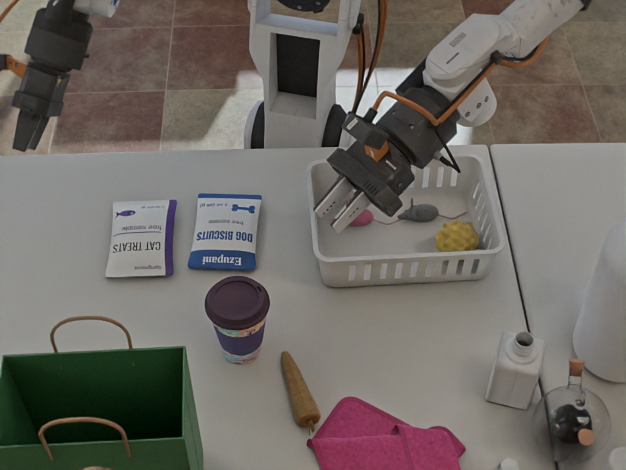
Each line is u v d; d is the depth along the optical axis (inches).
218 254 56.95
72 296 55.58
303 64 65.68
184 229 58.99
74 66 56.51
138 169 62.26
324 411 50.89
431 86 50.75
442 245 56.05
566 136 107.27
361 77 67.85
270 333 54.09
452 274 55.76
